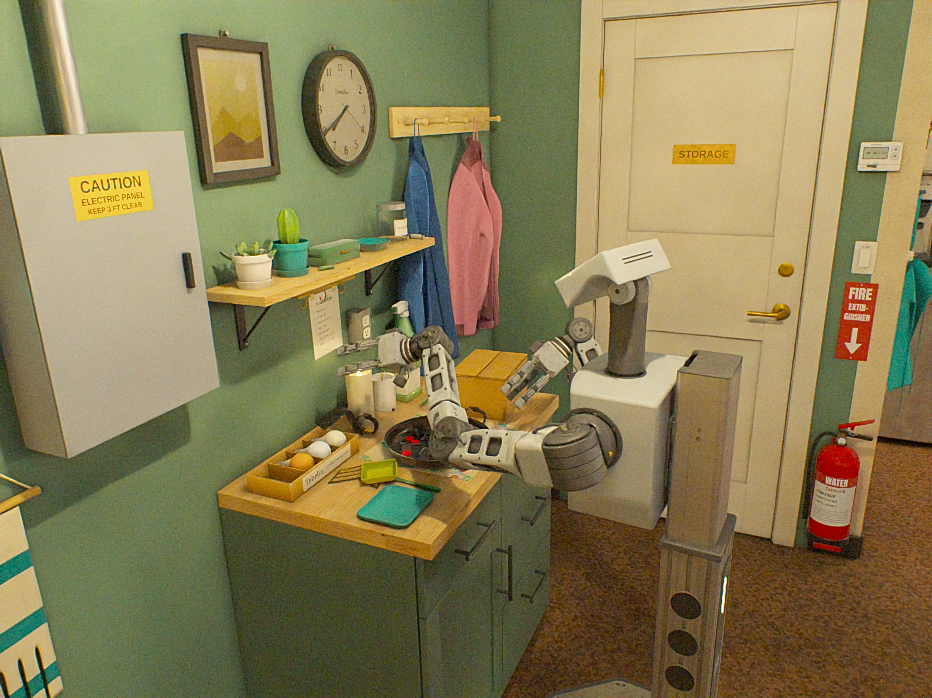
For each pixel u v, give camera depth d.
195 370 1.441
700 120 2.614
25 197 1.084
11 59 1.151
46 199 1.115
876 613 2.516
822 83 2.412
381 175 2.213
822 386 2.693
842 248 2.530
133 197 1.261
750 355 2.784
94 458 1.374
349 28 1.979
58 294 1.151
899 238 2.448
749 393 2.828
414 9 2.288
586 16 2.648
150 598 1.540
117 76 1.331
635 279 1.292
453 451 1.448
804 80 2.432
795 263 2.610
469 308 2.805
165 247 1.338
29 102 1.186
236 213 1.654
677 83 2.610
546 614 2.559
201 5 1.495
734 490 2.960
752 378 2.806
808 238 2.606
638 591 2.668
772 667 2.287
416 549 1.476
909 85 2.312
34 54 1.185
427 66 2.405
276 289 1.568
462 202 2.685
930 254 3.809
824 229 2.523
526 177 2.940
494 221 2.816
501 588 1.967
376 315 2.275
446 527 1.522
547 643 2.419
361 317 2.105
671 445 1.360
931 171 3.841
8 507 1.210
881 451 3.693
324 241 1.979
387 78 2.185
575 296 1.327
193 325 1.423
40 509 1.282
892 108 2.349
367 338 2.149
